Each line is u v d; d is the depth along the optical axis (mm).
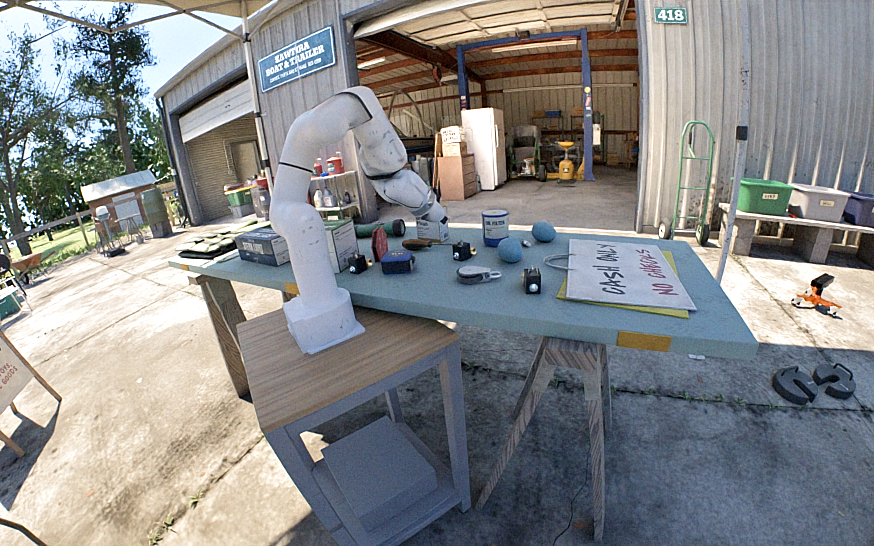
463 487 837
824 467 662
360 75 10188
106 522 751
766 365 1211
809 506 579
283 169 630
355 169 4600
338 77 4086
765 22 1837
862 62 1444
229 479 1033
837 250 2211
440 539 832
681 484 838
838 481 591
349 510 810
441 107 12947
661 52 2452
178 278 3490
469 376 1555
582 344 516
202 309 2559
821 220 1968
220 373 1691
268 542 811
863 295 1474
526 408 653
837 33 1482
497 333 1874
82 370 1694
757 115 2255
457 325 2002
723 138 2518
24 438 1022
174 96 5912
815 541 478
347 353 601
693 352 436
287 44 4177
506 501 932
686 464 900
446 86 12483
